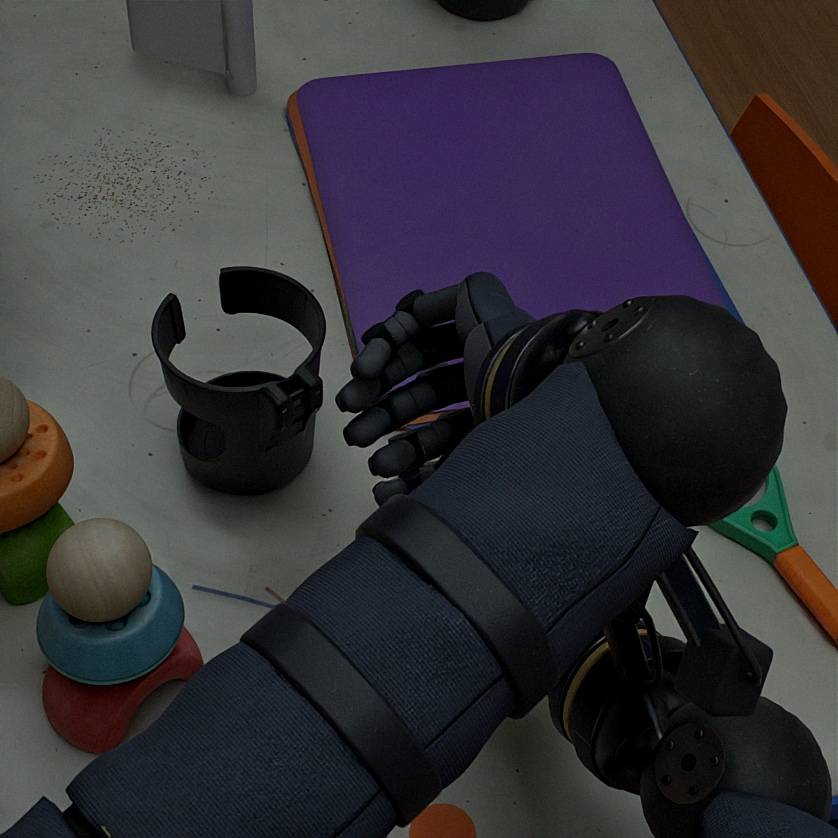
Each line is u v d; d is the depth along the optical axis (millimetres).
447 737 444
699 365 476
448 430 706
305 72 1143
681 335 481
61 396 932
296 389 832
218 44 1103
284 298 876
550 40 1186
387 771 433
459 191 1057
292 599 461
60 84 1118
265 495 894
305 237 1032
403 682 437
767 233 1062
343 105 1108
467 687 444
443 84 1130
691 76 1168
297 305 872
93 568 713
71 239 1018
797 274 1037
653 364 477
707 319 489
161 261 1010
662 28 1204
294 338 973
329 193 1048
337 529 882
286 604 456
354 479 905
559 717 673
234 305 885
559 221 1044
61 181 1052
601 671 654
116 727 774
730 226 1064
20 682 807
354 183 1056
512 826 772
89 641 734
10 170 1056
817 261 1134
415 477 786
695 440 474
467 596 445
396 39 1175
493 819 774
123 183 1055
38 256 1006
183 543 869
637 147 1098
